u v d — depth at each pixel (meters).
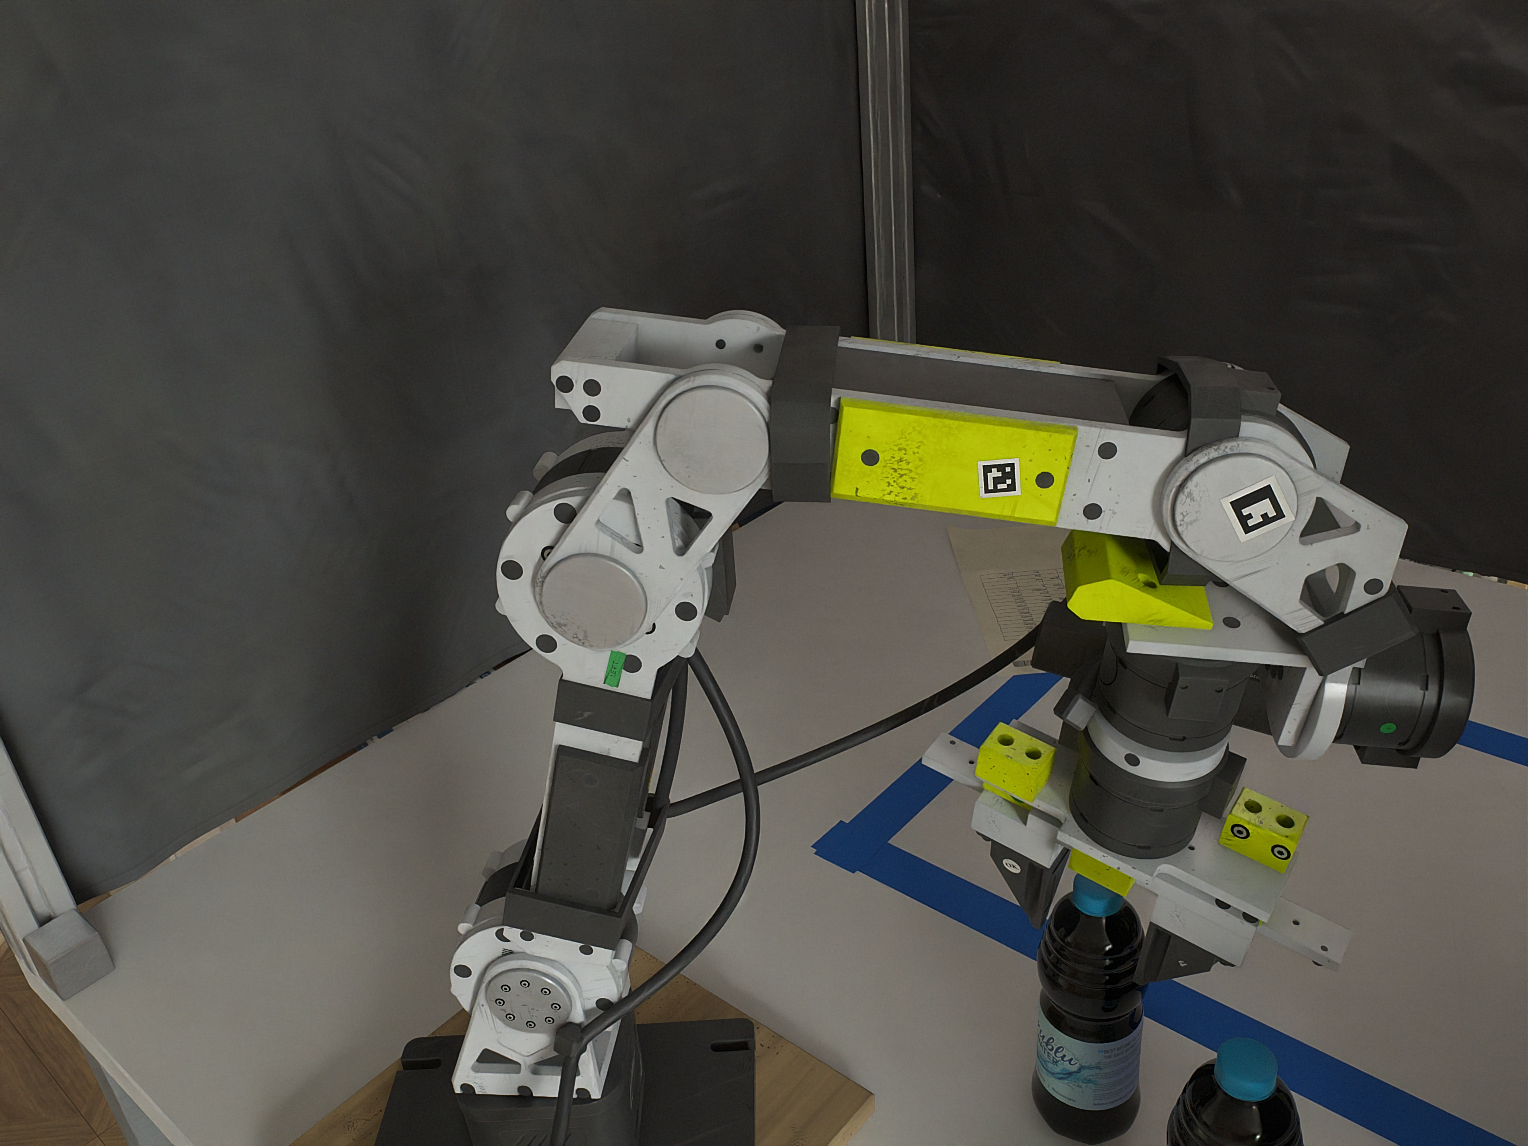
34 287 0.791
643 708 0.516
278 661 0.995
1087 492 0.451
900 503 0.457
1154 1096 0.711
